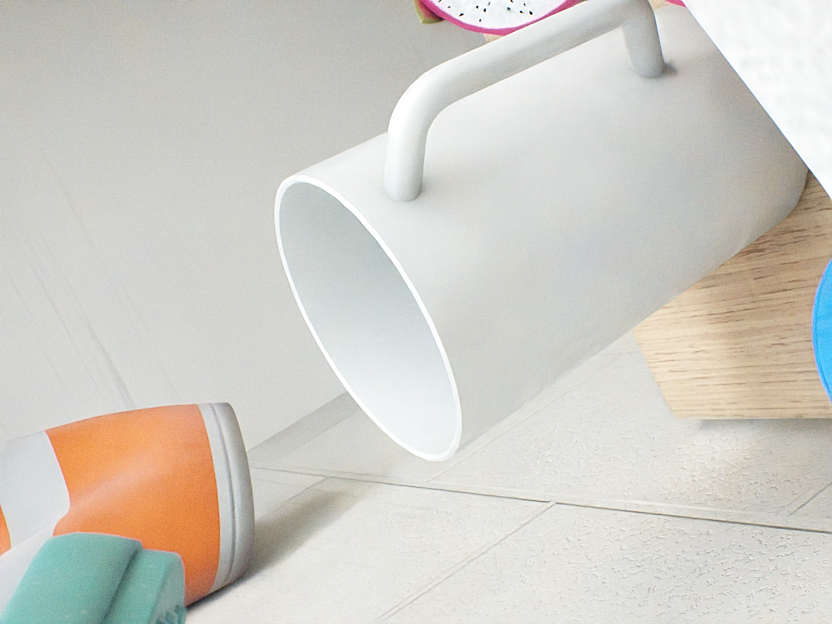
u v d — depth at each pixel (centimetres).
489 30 60.8
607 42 55.0
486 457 93.8
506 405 50.3
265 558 97.5
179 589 10.4
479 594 68.1
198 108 149.1
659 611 55.3
